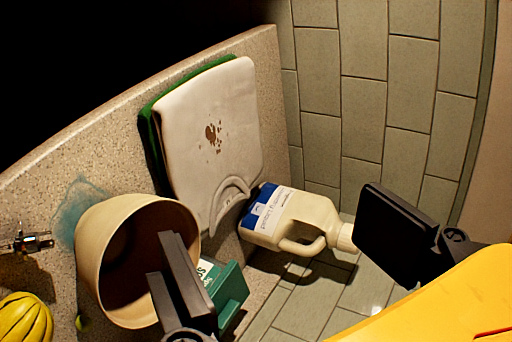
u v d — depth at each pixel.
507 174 0.593
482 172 0.628
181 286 0.084
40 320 0.259
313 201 0.683
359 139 0.756
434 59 0.563
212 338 0.072
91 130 0.366
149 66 0.981
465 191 0.668
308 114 0.791
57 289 0.350
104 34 1.009
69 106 1.170
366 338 0.057
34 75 0.996
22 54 0.927
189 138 0.471
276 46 0.691
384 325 0.059
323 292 0.705
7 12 0.815
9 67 0.894
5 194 0.277
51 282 0.342
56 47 1.046
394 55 0.605
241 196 0.639
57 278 0.350
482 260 0.076
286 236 0.679
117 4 0.901
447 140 0.637
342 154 0.803
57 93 1.107
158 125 0.423
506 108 0.529
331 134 0.789
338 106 0.738
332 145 0.805
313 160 0.860
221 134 0.541
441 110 0.611
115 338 0.450
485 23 0.465
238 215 0.704
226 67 0.504
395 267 0.128
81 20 1.030
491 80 0.520
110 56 1.055
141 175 0.453
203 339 0.072
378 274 0.721
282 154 0.823
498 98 0.529
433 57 0.562
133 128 0.423
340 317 0.646
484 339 0.052
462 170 0.651
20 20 0.874
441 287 0.068
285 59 0.740
